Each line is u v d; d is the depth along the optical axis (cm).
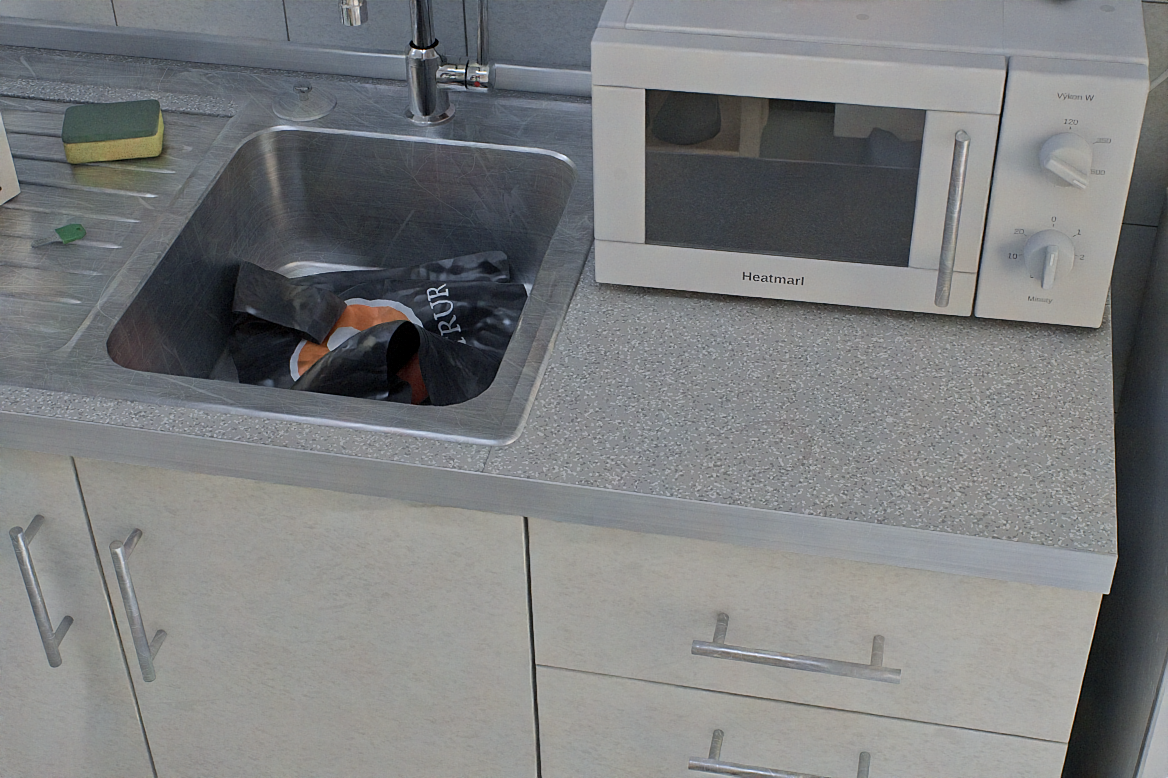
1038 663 142.7
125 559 152.9
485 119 183.7
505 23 185.4
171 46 194.4
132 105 182.0
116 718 174.0
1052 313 151.4
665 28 145.0
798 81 142.3
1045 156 140.1
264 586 157.1
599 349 153.3
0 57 196.4
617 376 150.3
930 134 143.0
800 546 138.4
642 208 152.6
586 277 161.7
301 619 158.8
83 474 153.0
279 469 145.4
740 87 143.6
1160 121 176.5
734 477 140.0
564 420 145.9
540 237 184.4
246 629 161.3
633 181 151.1
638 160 149.7
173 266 168.0
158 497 152.8
